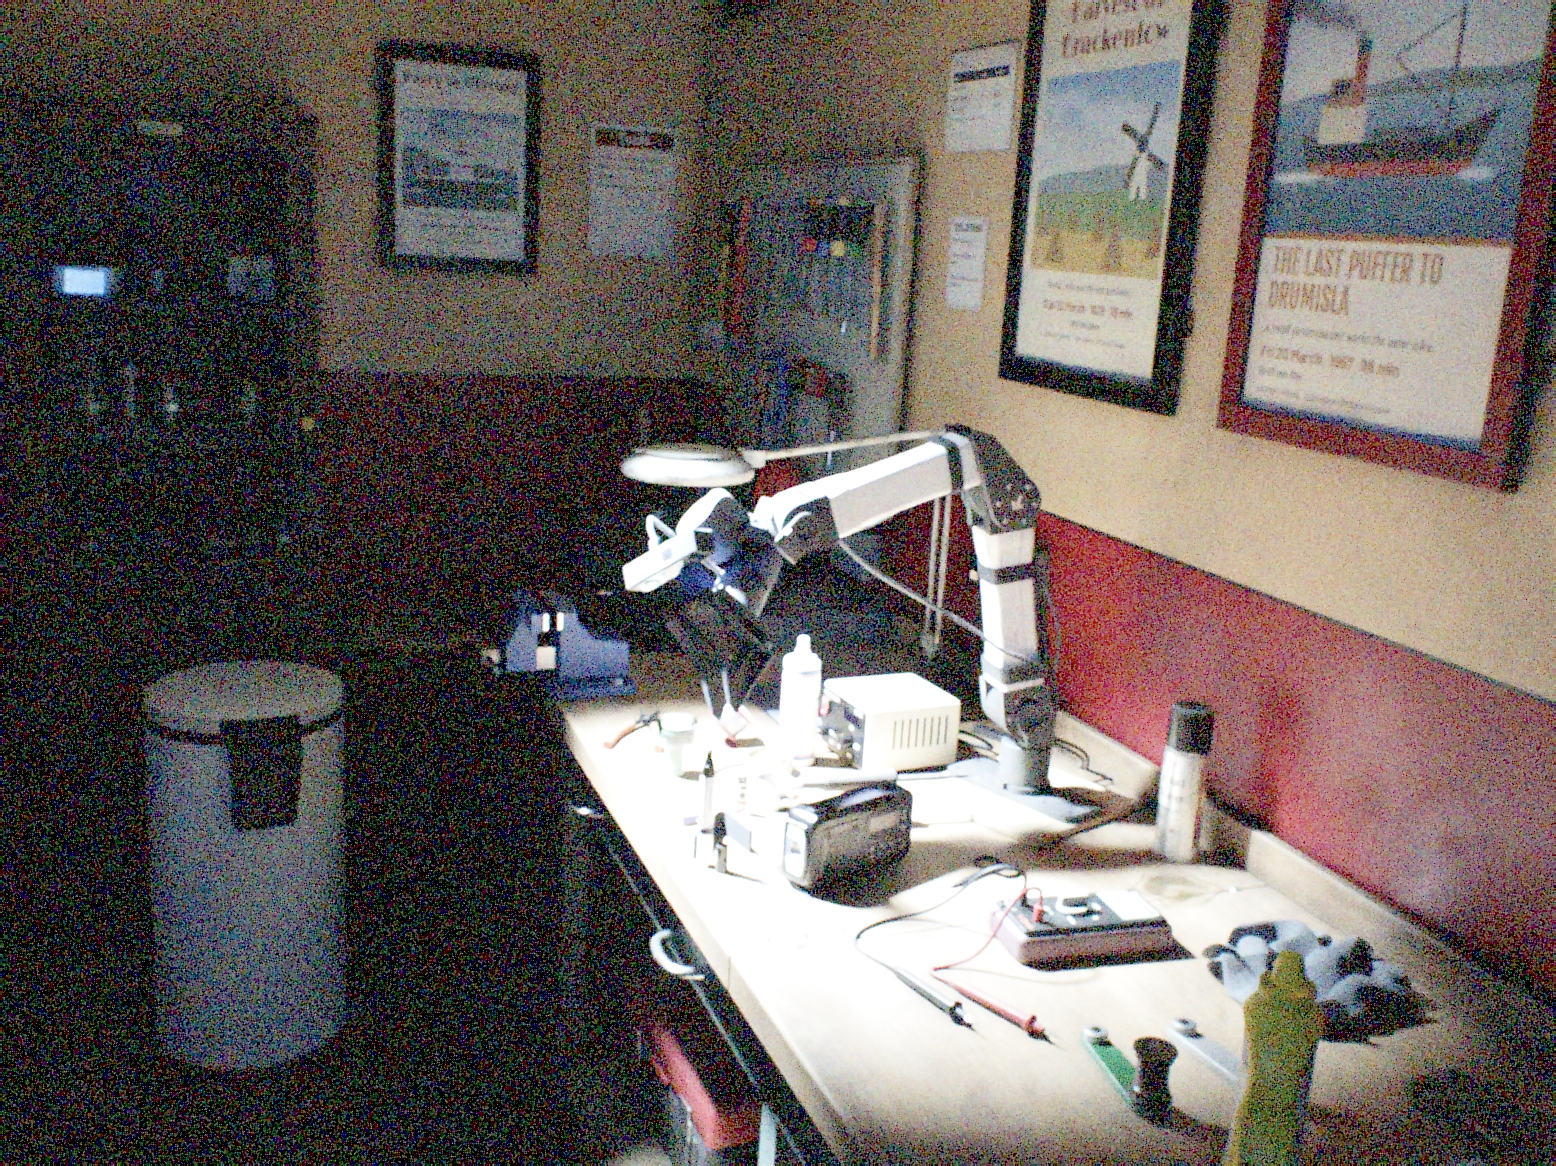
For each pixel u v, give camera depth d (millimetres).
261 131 2847
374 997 2993
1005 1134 1151
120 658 2976
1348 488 1529
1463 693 1395
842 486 1656
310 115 2867
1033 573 1748
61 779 2989
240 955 2636
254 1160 2463
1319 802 1584
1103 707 1969
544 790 3718
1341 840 1554
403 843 3617
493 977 3099
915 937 1467
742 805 1743
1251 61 1652
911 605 2509
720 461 2007
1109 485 1940
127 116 2759
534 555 3568
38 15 2945
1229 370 1669
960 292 2304
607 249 3457
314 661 3117
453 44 3236
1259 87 1607
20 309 2769
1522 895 1339
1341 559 1542
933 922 1501
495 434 3466
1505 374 1312
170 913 2640
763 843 1670
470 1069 2761
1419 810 1451
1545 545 1304
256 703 2589
